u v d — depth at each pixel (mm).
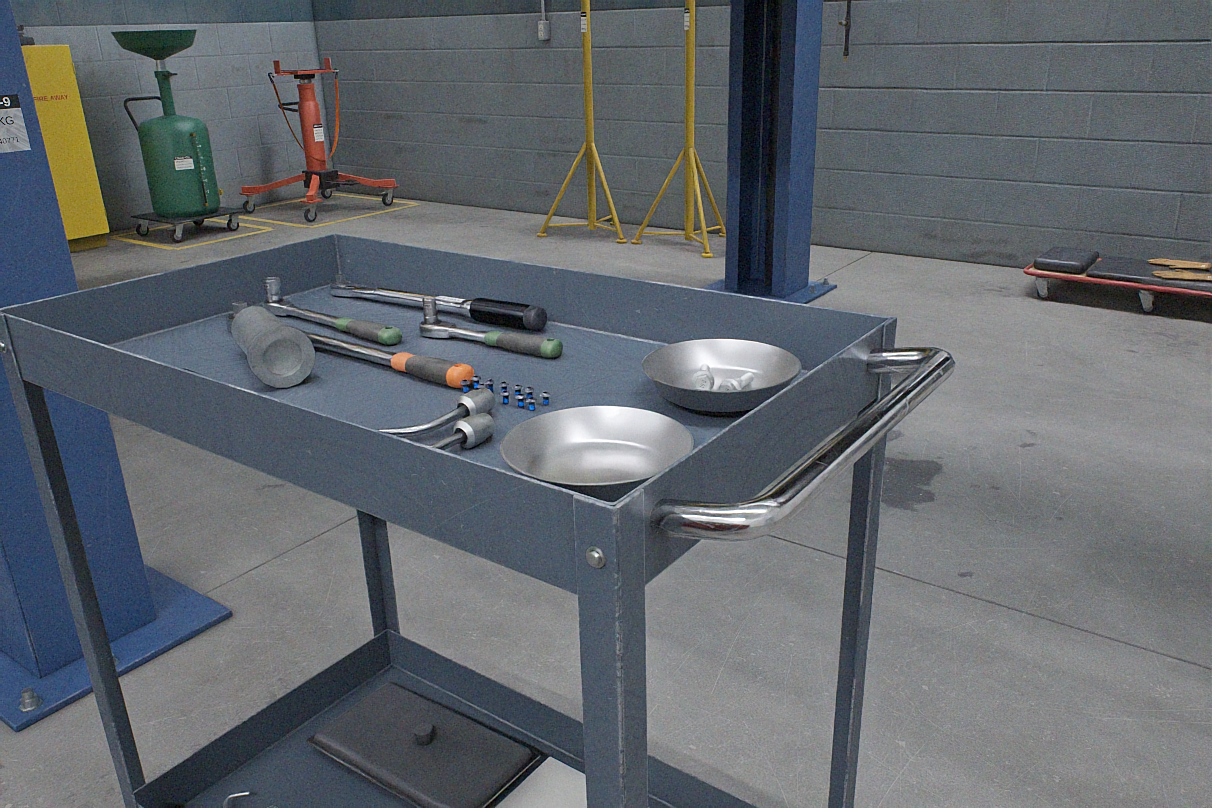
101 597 1893
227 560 2251
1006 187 4539
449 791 1311
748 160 4279
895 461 2655
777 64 4013
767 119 4217
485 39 6095
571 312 1150
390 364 1017
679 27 5275
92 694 1804
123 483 1883
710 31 5174
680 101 5415
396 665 1633
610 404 918
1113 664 1807
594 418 809
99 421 1820
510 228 5860
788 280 4177
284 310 1221
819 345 969
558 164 6066
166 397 859
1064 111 4295
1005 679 1775
